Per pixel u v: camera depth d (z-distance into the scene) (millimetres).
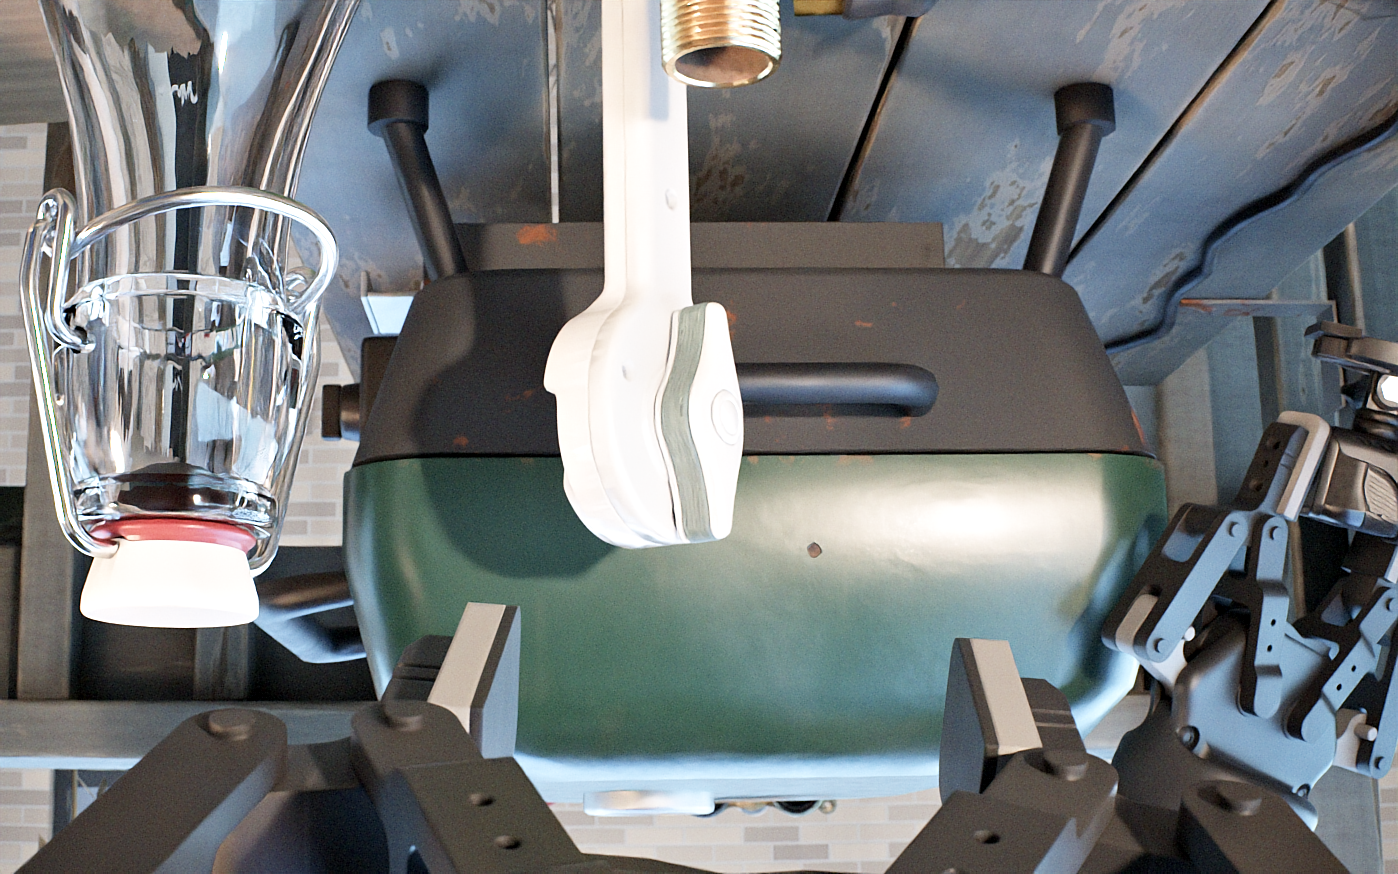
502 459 672
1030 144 802
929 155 815
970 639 246
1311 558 1099
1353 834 1205
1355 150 787
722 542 667
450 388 687
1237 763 644
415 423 682
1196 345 1123
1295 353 1125
